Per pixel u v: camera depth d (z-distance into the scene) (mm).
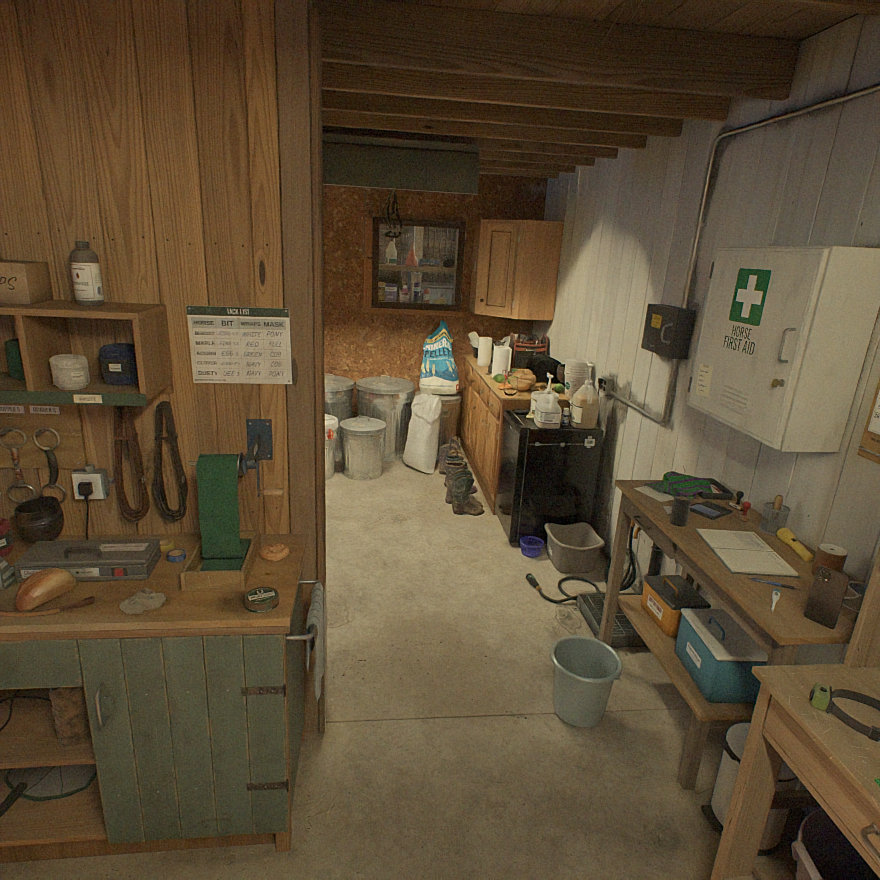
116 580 1734
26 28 1542
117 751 1674
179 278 1766
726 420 2198
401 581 3419
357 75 2398
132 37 1571
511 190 5173
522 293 4857
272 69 1625
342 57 2030
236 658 1621
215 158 1678
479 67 2083
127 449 1913
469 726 2410
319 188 1720
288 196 1727
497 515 4218
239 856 1864
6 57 1556
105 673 1592
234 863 1843
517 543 3937
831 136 2021
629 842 1974
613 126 2931
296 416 1934
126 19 1558
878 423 1803
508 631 3022
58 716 1701
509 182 5151
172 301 1784
